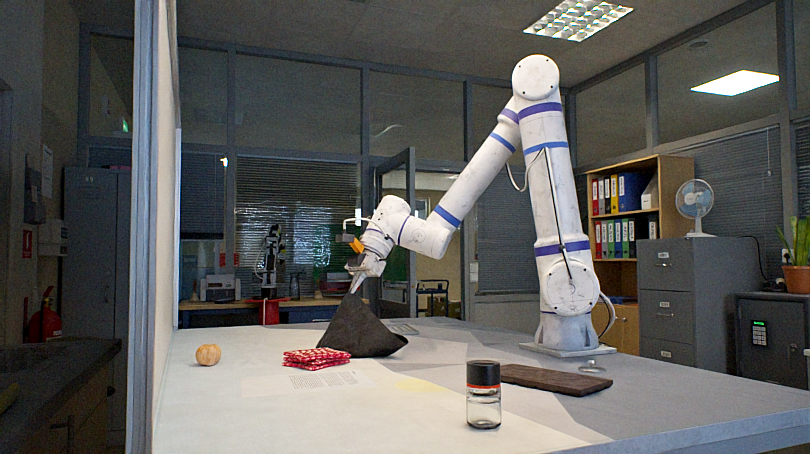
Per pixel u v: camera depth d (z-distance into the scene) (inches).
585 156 353.52
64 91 138.94
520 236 203.97
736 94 224.58
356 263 62.45
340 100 229.21
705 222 155.89
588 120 263.92
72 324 134.08
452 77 195.95
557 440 33.40
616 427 35.97
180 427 36.55
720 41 170.49
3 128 101.40
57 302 134.95
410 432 35.13
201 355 57.86
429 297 436.24
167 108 55.02
